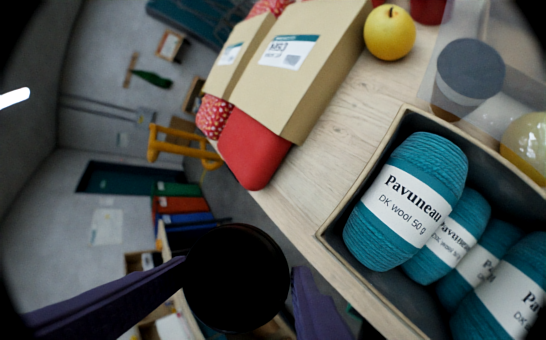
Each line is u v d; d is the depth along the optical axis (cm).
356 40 18.6
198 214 197.0
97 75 137.7
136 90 200.0
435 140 7.0
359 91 21.7
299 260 121.1
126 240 131.3
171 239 153.6
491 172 5.5
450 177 6.0
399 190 8.1
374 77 20.0
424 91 15.1
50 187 90.4
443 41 11.9
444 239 9.0
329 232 13.7
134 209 172.6
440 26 11.6
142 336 66.8
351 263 10.5
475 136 10.7
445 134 7.4
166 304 88.1
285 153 28.0
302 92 20.5
